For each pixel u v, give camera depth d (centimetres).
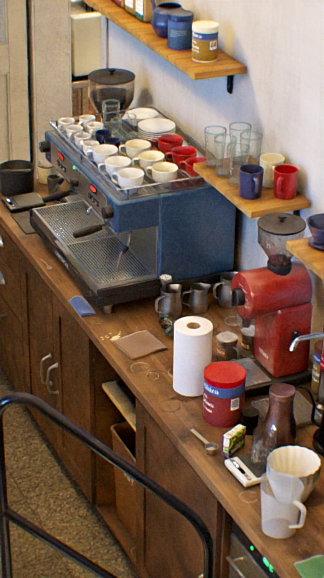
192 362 431.4
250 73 461.5
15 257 547.1
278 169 440.3
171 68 522.2
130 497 488.3
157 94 539.7
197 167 461.5
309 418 426.6
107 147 489.7
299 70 429.7
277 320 430.0
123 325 477.8
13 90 677.8
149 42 484.8
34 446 565.4
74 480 544.7
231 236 487.9
